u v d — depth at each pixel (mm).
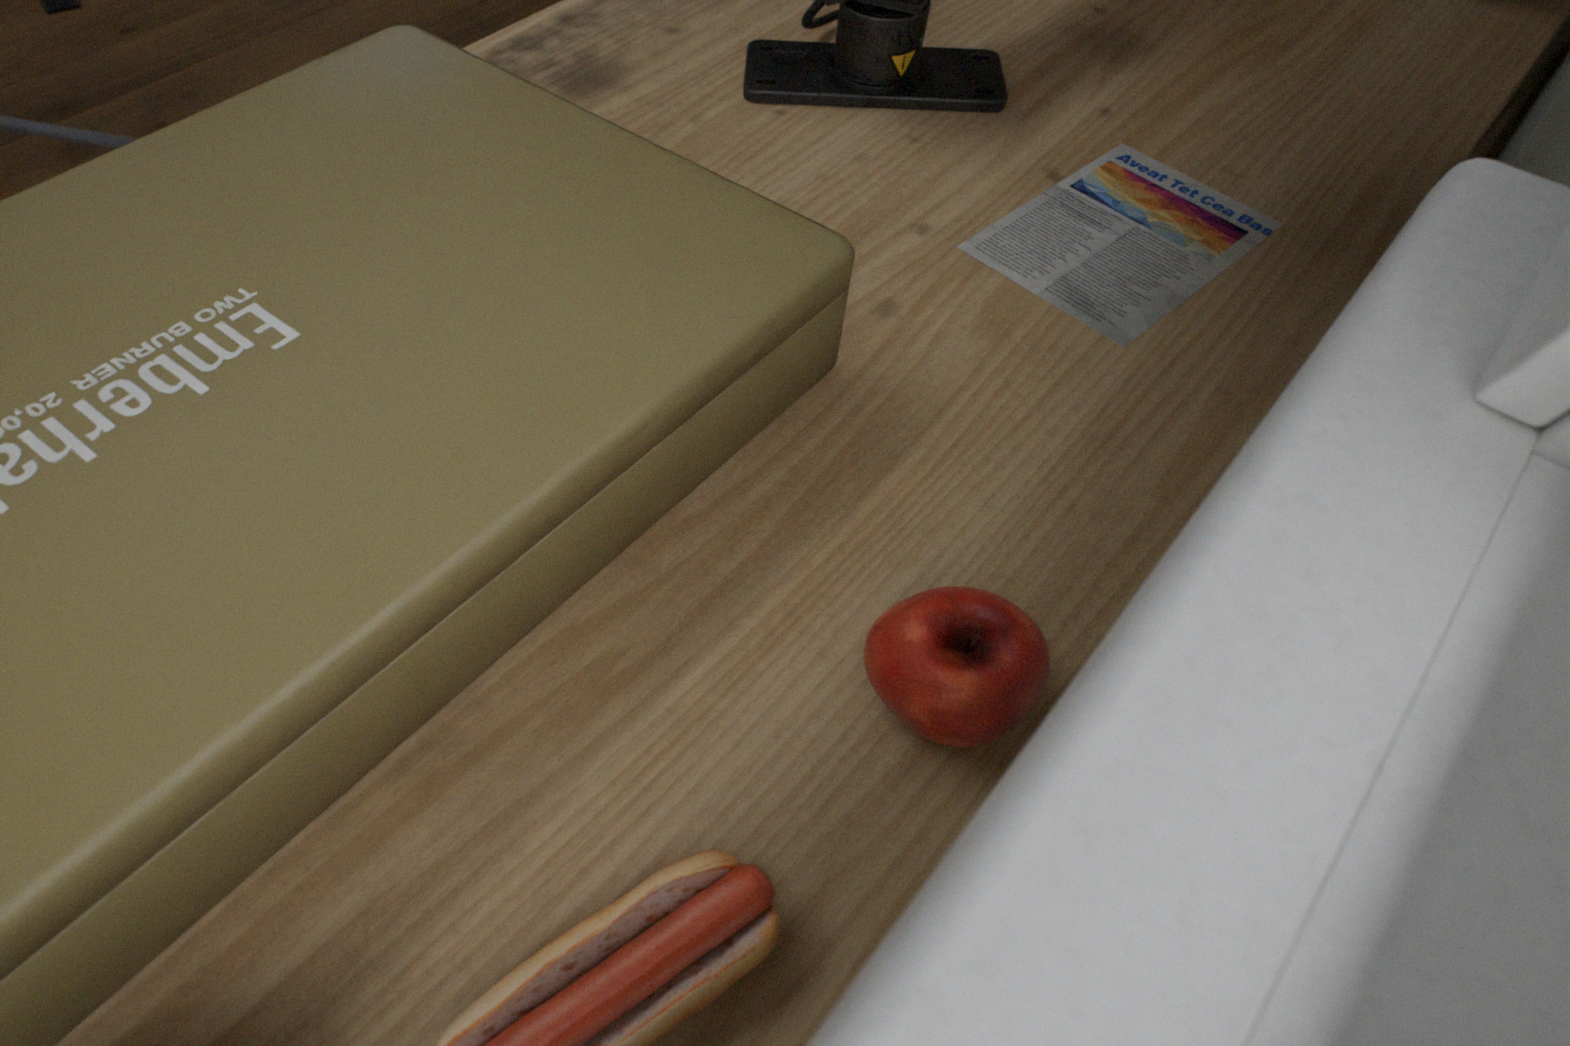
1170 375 489
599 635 392
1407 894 152
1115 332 506
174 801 258
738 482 441
